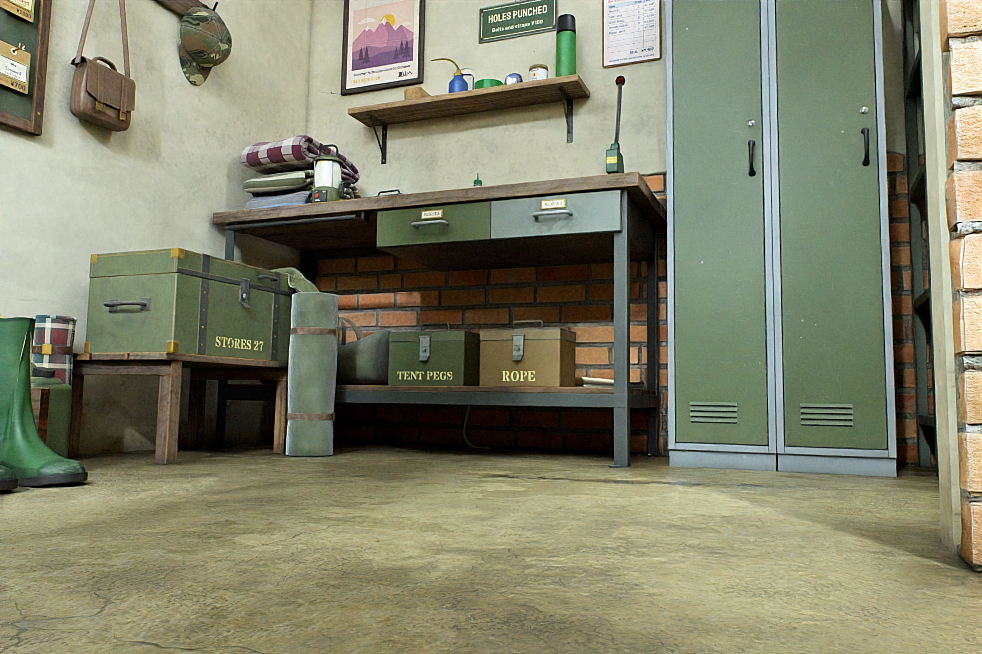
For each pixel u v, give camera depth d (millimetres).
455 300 3073
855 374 2089
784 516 1293
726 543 1037
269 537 1026
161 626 627
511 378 2442
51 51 2261
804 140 2198
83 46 2292
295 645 584
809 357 2137
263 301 2435
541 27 3036
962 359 958
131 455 2337
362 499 1421
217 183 2894
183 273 2121
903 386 2445
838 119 2168
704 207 2286
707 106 2312
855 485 1808
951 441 1002
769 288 2195
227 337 2279
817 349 2131
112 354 2120
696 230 2289
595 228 2287
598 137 2909
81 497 1387
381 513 1254
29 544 953
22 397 1619
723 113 2292
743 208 2243
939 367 1063
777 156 2221
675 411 2271
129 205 2512
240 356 2330
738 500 1495
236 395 2753
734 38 2301
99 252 2401
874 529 1173
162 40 2658
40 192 2219
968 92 926
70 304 2301
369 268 3238
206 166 2842
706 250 2272
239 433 2976
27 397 1630
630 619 668
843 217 2139
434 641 599
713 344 2238
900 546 1035
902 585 811
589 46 2958
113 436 2434
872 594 771
